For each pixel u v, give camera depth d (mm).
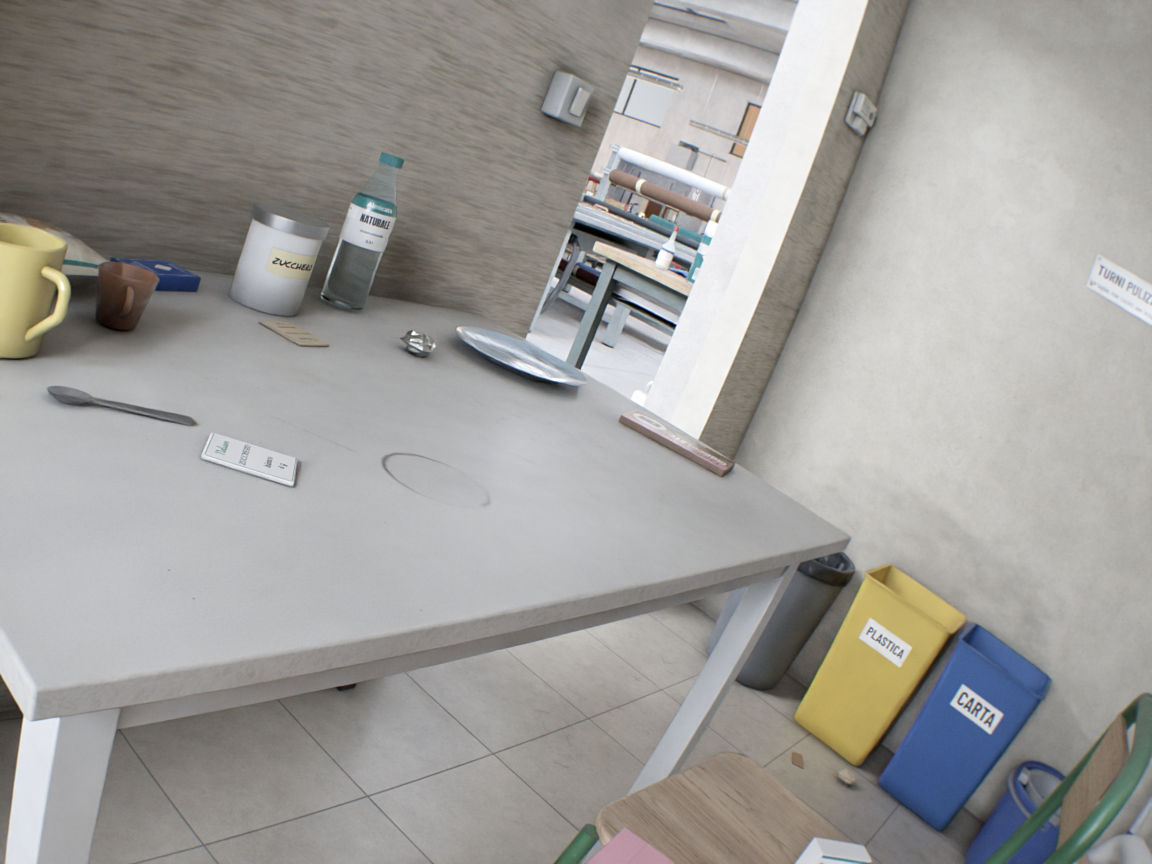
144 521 566
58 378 723
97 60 983
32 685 397
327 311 1237
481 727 1837
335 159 1279
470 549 694
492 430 992
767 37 12403
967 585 2158
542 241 1647
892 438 2315
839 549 1139
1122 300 1774
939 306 2184
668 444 1207
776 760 2077
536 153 1520
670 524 915
